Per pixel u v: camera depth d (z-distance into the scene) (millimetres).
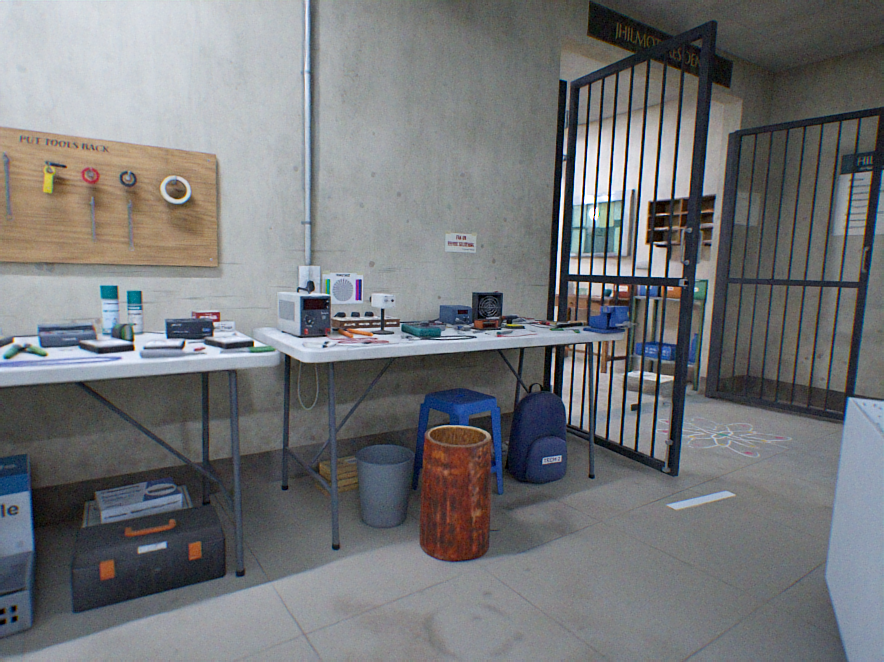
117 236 2048
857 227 4004
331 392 1907
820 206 4203
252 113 2276
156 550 1638
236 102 2237
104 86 1986
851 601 1346
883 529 1141
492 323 2538
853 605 1324
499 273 3106
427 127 2738
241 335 2078
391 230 2696
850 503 1458
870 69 3900
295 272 2457
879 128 3525
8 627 1439
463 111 2843
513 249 3141
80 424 2071
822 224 4197
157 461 2236
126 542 1619
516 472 2575
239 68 2228
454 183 2866
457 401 2326
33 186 1894
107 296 1932
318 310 2066
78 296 2019
